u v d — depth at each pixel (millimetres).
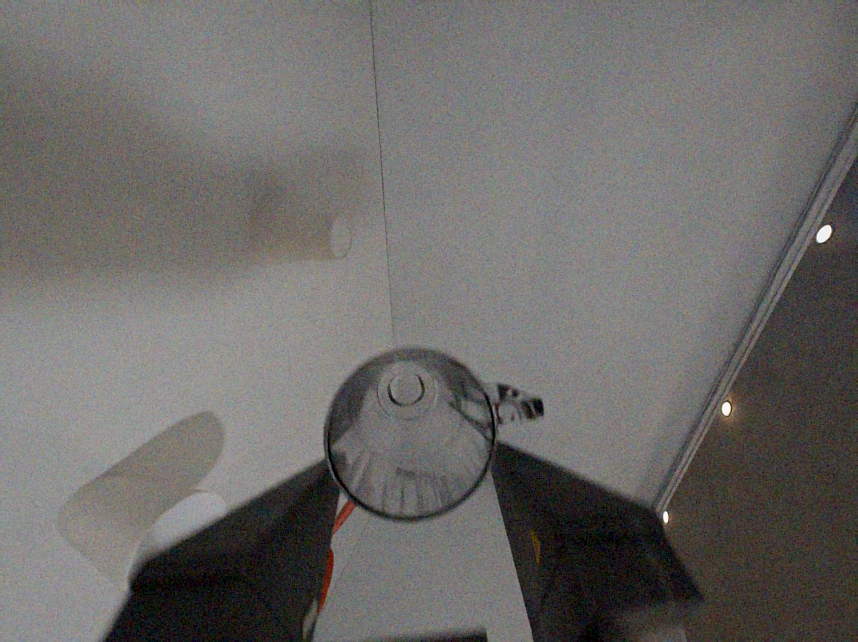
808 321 1409
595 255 683
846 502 1141
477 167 677
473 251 760
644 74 537
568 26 539
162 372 353
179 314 361
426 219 761
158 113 314
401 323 917
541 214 680
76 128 262
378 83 664
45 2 238
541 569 97
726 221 590
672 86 533
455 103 638
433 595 808
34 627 283
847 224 1297
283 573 94
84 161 270
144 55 297
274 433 533
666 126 558
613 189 621
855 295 1221
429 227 767
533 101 599
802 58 478
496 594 810
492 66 594
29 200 244
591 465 935
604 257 680
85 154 270
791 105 502
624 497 89
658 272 661
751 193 563
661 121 557
